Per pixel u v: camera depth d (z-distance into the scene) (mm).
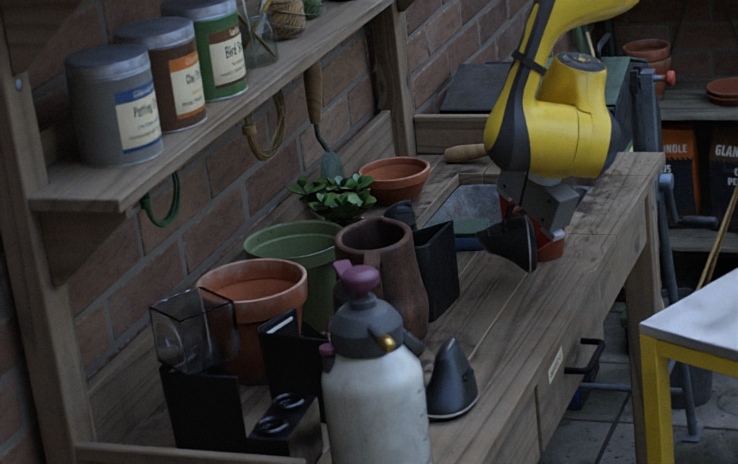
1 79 1963
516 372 2348
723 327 2397
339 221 2690
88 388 2215
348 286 1993
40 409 2121
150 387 2358
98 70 2035
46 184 2052
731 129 4588
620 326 4564
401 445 2023
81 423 2141
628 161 3089
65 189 2024
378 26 3146
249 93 2315
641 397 3239
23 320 2079
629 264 2989
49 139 2111
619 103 3334
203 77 2285
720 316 2432
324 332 2545
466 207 3102
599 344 2577
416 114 3240
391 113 3201
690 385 3866
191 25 2180
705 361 2374
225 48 2283
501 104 2359
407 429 2022
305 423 2125
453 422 2233
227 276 2460
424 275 2500
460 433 2203
